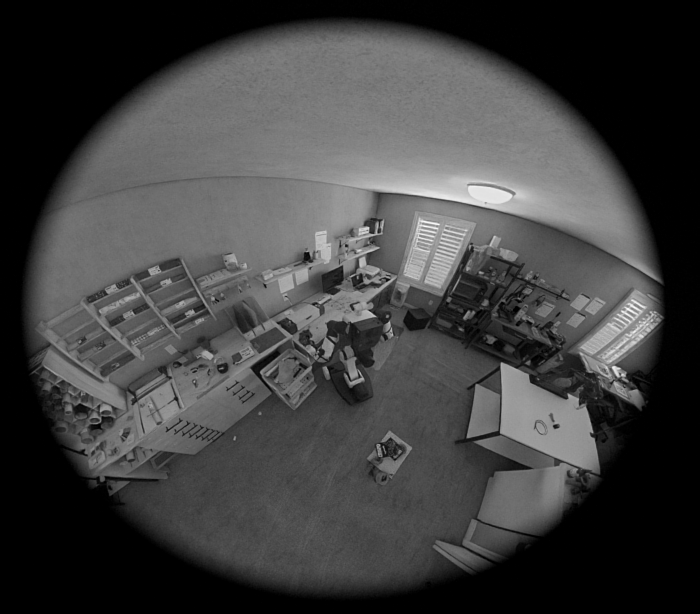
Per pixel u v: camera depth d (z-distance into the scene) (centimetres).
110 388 66.5
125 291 70.7
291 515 81.5
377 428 155.9
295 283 210.0
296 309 217.8
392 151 52.0
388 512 85.7
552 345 167.1
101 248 49.8
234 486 94.4
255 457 121.7
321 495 99.2
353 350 140.4
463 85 10.7
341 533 70.9
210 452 115.8
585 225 53.9
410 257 302.1
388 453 123.4
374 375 214.0
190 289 106.7
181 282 102.8
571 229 85.4
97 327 58.9
